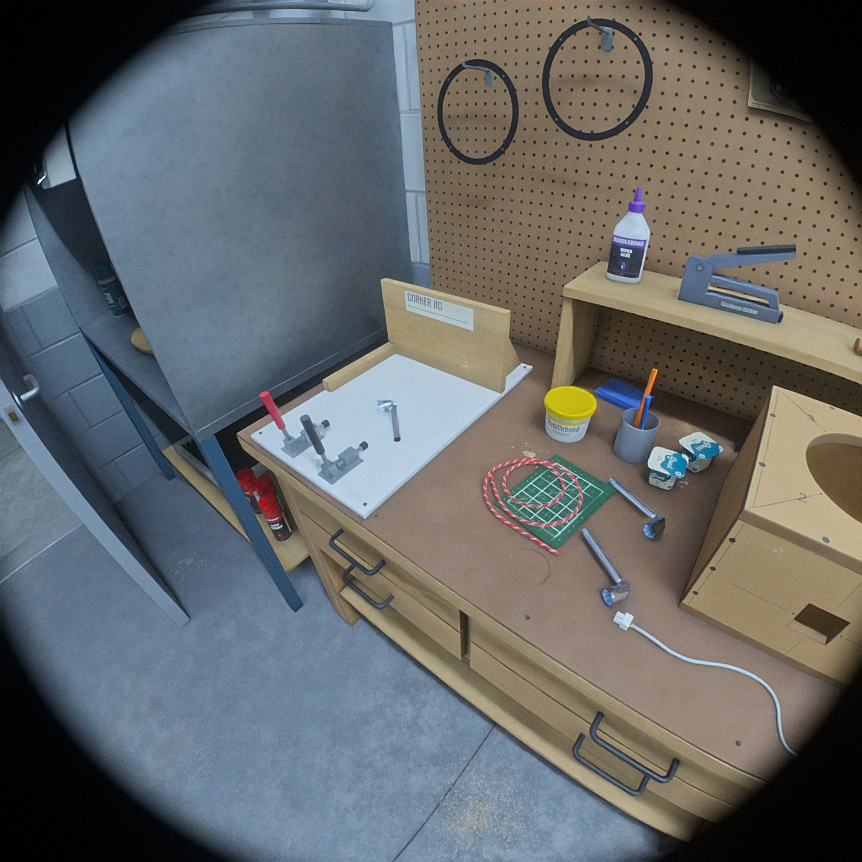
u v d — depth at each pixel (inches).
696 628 21.34
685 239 30.34
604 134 28.13
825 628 19.66
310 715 47.57
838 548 14.88
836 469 22.89
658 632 21.40
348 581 35.21
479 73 32.76
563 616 22.53
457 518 28.07
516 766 42.67
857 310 24.88
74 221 52.36
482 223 40.84
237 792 40.66
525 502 28.70
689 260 26.88
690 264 26.98
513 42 29.69
